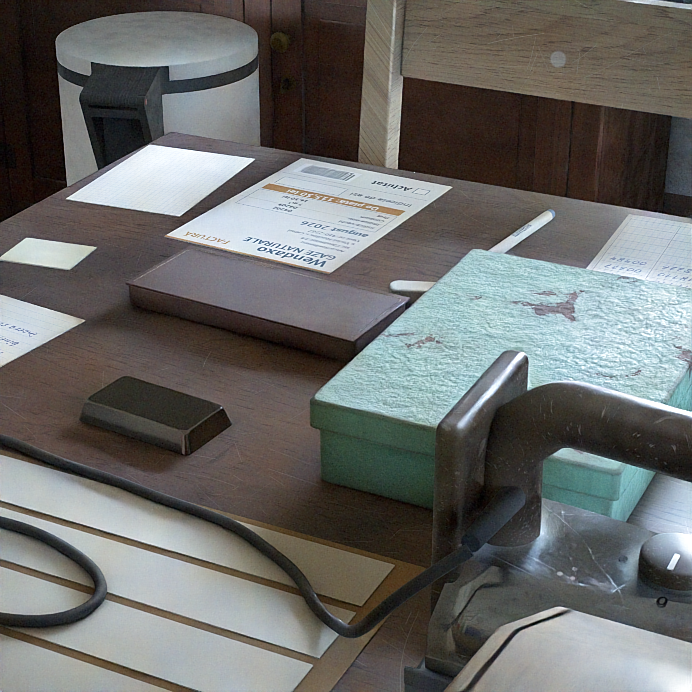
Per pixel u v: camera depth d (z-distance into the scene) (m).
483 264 1.019
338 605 0.768
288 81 2.585
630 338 0.919
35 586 0.781
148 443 0.913
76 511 0.844
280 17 2.546
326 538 0.824
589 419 0.645
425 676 0.677
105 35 2.298
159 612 0.763
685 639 0.645
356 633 0.685
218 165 1.349
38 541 0.818
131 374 0.994
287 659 0.728
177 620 0.757
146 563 0.799
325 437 0.861
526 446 0.663
